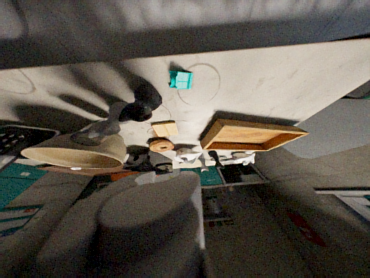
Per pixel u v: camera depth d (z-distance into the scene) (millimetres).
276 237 1223
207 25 133
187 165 595
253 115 230
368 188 616
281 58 129
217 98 179
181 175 92
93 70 125
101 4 112
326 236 853
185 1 115
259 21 133
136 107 86
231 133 282
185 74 130
